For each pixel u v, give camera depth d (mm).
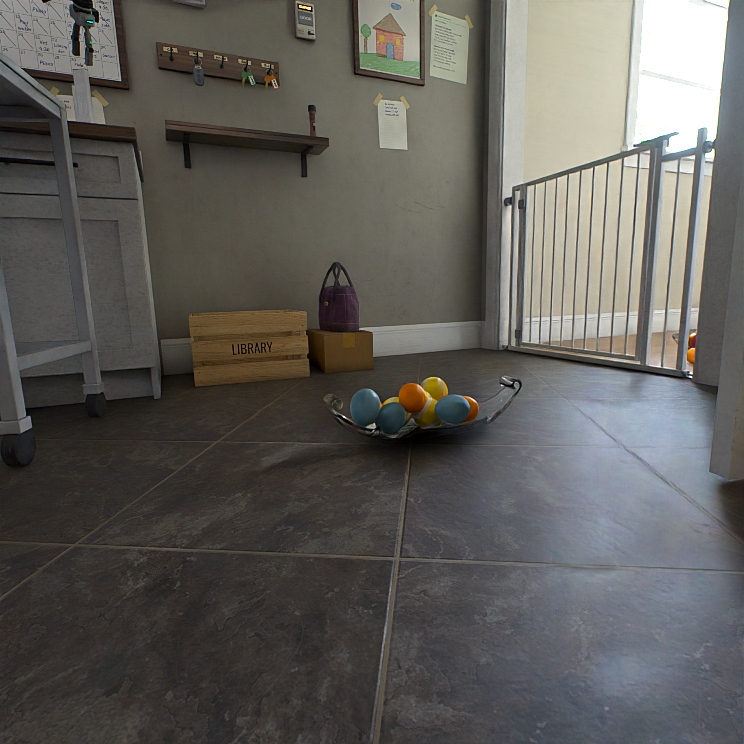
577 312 2718
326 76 1946
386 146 2096
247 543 586
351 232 2092
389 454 891
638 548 553
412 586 493
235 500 710
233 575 520
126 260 1321
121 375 1432
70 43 1580
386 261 2182
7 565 551
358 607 462
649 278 1598
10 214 1200
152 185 1751
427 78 2127
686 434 964
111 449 962
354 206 2080
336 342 1786
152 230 1773
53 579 521
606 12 2477
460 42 2164
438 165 2216
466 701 354
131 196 1302
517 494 705
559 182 2522
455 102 2202
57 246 1257
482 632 425
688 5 2844
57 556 568
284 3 1839
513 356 2112
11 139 1178
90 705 359
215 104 1795
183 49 1710
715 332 1390
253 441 991
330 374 1771
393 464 840
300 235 2002
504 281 2290
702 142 1405
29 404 1347
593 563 526
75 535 617
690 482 732
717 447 724
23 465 870
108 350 1343
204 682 378
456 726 334
